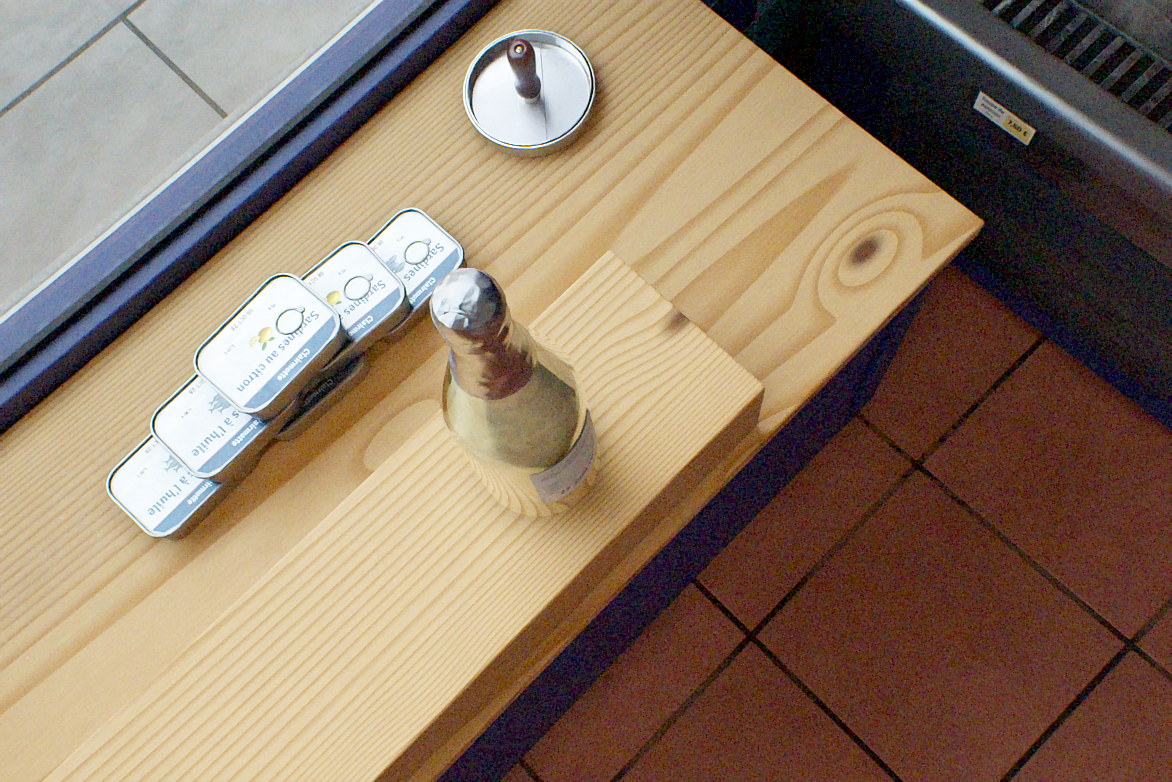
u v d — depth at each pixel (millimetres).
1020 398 1503
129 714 811
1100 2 1131
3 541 963
